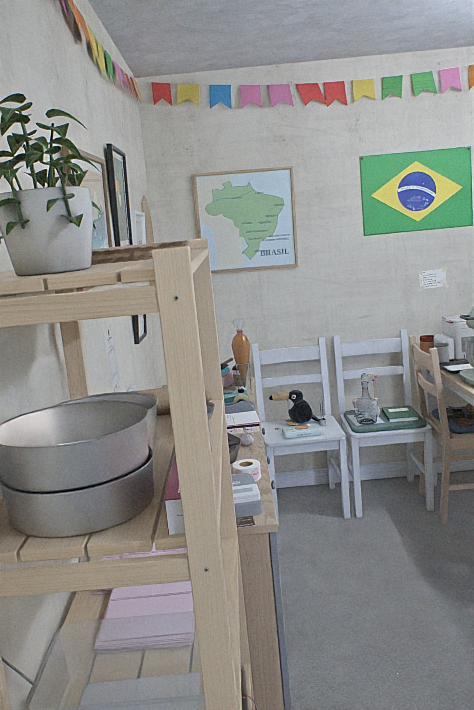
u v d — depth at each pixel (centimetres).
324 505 349.8
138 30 257.7
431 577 271.2
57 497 82.6
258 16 254.5
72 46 189.2
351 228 350.6
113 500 85.2
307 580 278.1
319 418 353.4
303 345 362.7
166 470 105.0
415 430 321.0
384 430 322.6
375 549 298.5
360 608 254.4
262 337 361.6
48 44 161.3
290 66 334.2
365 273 355.3
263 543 159.3
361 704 203.9
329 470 366.9
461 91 337.5
